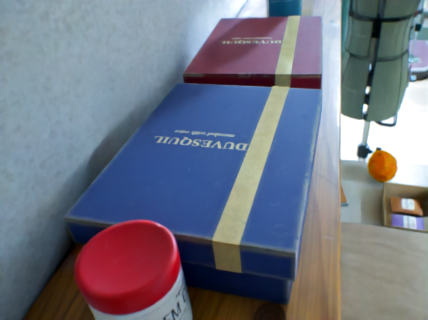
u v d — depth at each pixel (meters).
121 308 0.210
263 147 0.329
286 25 0.592
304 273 0.298
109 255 0.231
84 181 0.353
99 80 0.365
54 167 0.312
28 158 0.283
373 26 1.250
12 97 0.264
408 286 0.780
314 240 0.324
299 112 0.374
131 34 0.417
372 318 0.734
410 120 2.985
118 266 0.224
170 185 0.298
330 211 0.350
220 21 0.636
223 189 0.289
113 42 0.384
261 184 0.291
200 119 0.378
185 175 0.307
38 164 0.294
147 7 0.449
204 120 0.376
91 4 0.344
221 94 0.419
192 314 0.278
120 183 0.305
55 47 0.302
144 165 0.323
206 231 0.256
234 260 0.255
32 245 0.294
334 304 0.275
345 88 1.300
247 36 0.565
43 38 0.289
